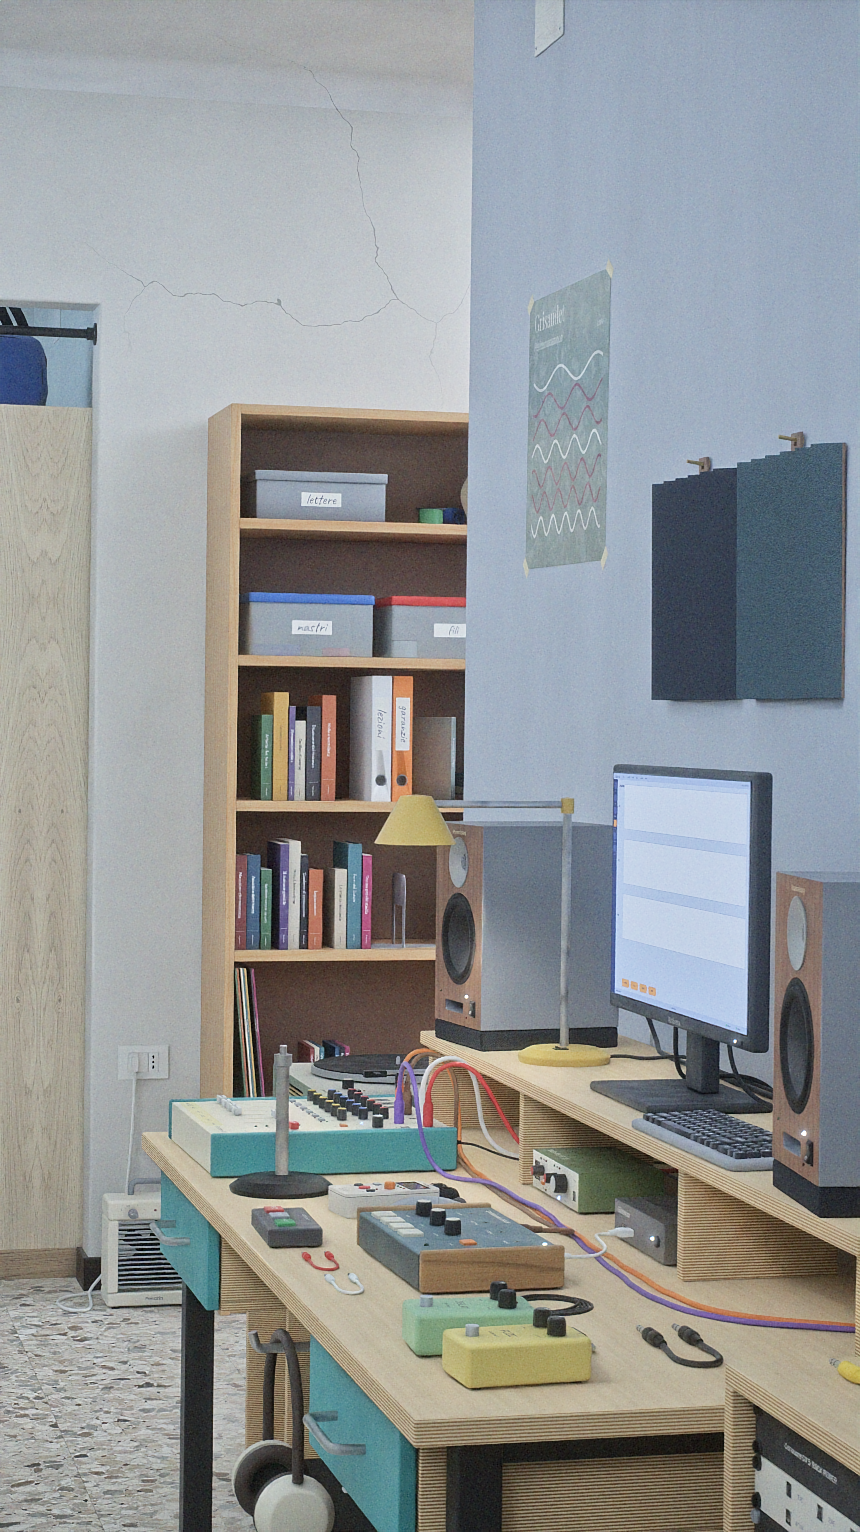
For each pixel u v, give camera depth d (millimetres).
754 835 2954
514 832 3666
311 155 6431
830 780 3303
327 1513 2772
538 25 4546
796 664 3326
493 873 3656
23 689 6434
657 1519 2420
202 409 6379
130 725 6350
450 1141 3508
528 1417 2286
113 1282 6135
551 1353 2380
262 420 6202
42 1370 5558
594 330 4239
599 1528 2407
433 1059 3873
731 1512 2290
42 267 6286
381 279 6476
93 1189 6346
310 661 6114
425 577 6493
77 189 6302
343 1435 2583
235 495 6066
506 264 4739
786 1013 2569
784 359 3464
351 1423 2549
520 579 4633
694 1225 2838
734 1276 2849
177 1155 3613
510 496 4699
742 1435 2291
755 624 3469
